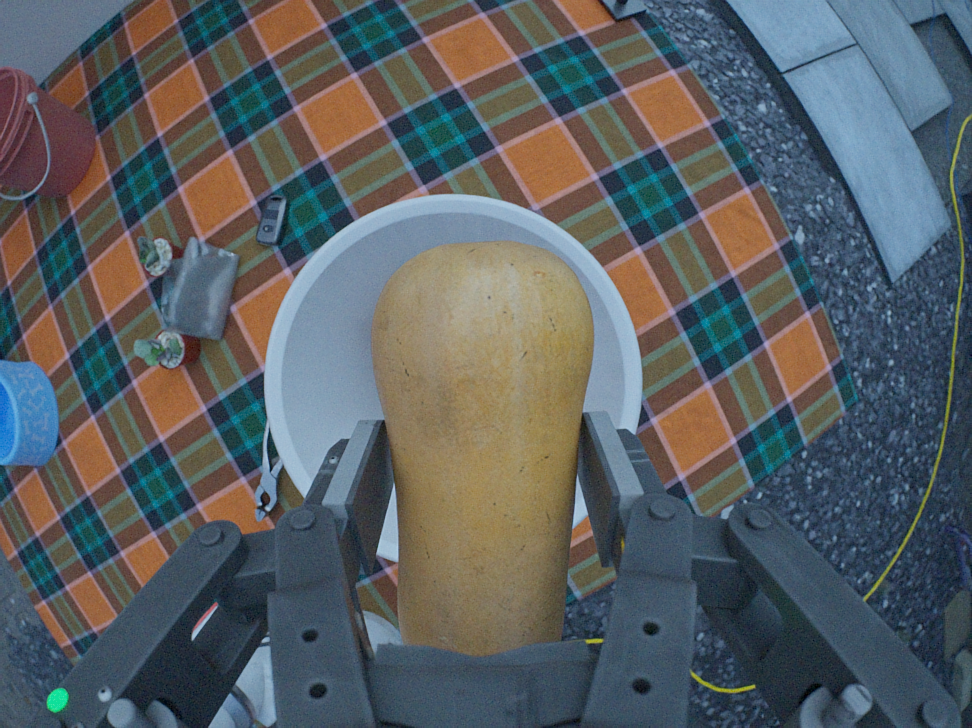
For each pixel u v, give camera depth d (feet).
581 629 4.513
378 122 1.856
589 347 0.354
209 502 1.898
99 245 1.822
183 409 1.876
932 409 4.611
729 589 0.249
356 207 1.869
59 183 1.663
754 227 1.934
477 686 0.173
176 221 1.837
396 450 0.364
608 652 0.167
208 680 0.205
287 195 1.855
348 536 0.293
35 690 4.316
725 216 1.927
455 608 0.338
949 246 4.532
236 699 1.126
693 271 1.932
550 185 1.894
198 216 1.841
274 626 0.179
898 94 4.325
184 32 1.785
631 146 1.899
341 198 1.865
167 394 1.870
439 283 0.317
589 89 1.881
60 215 1.801
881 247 4.392
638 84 1.887
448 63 1.854
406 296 0.328
